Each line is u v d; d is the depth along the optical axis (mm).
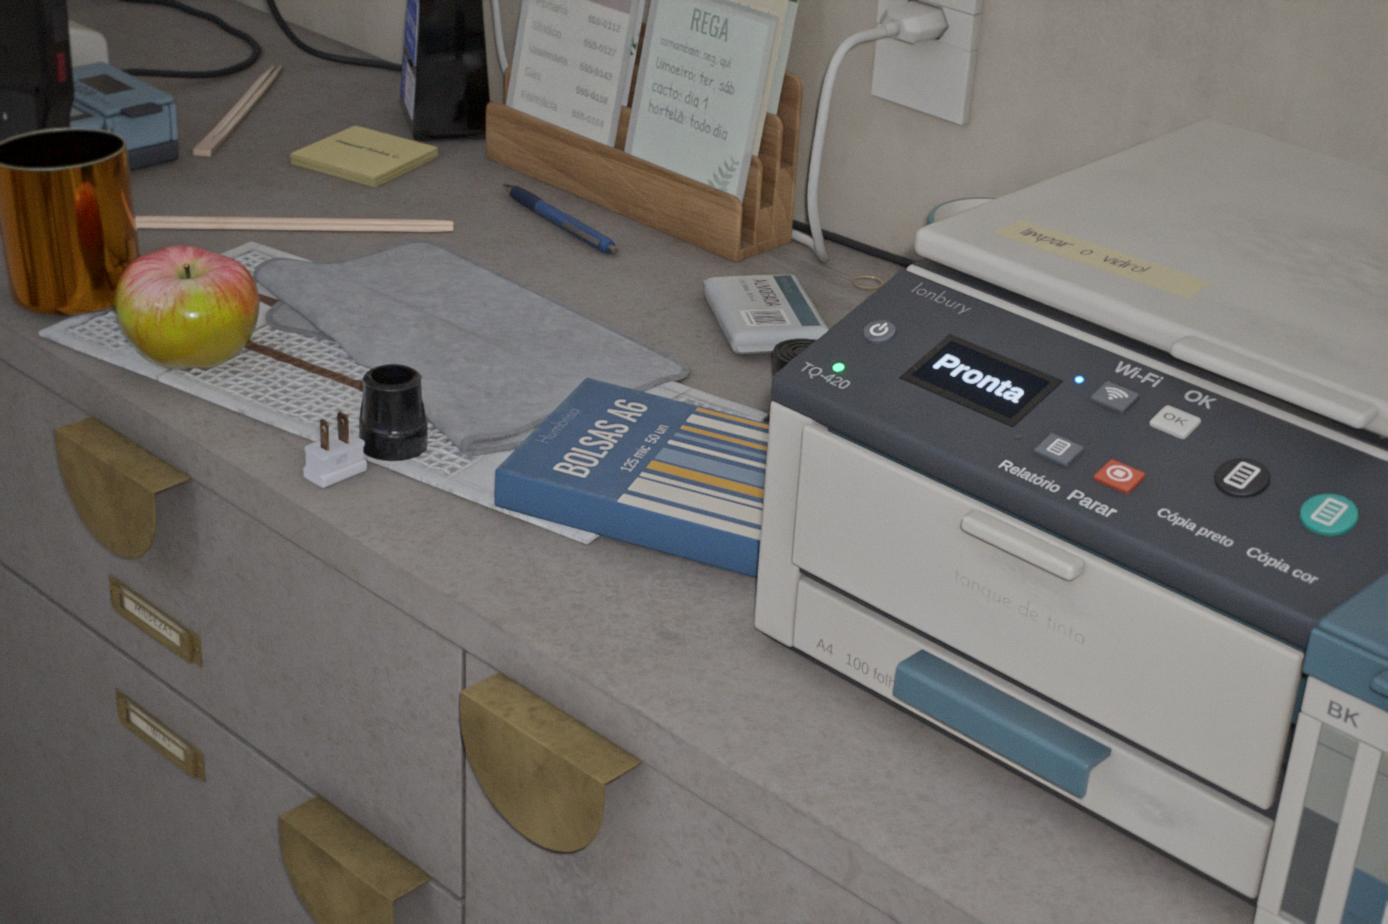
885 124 1429
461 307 1346
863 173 1456
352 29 1800
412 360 1268
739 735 969
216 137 1586
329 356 1279
